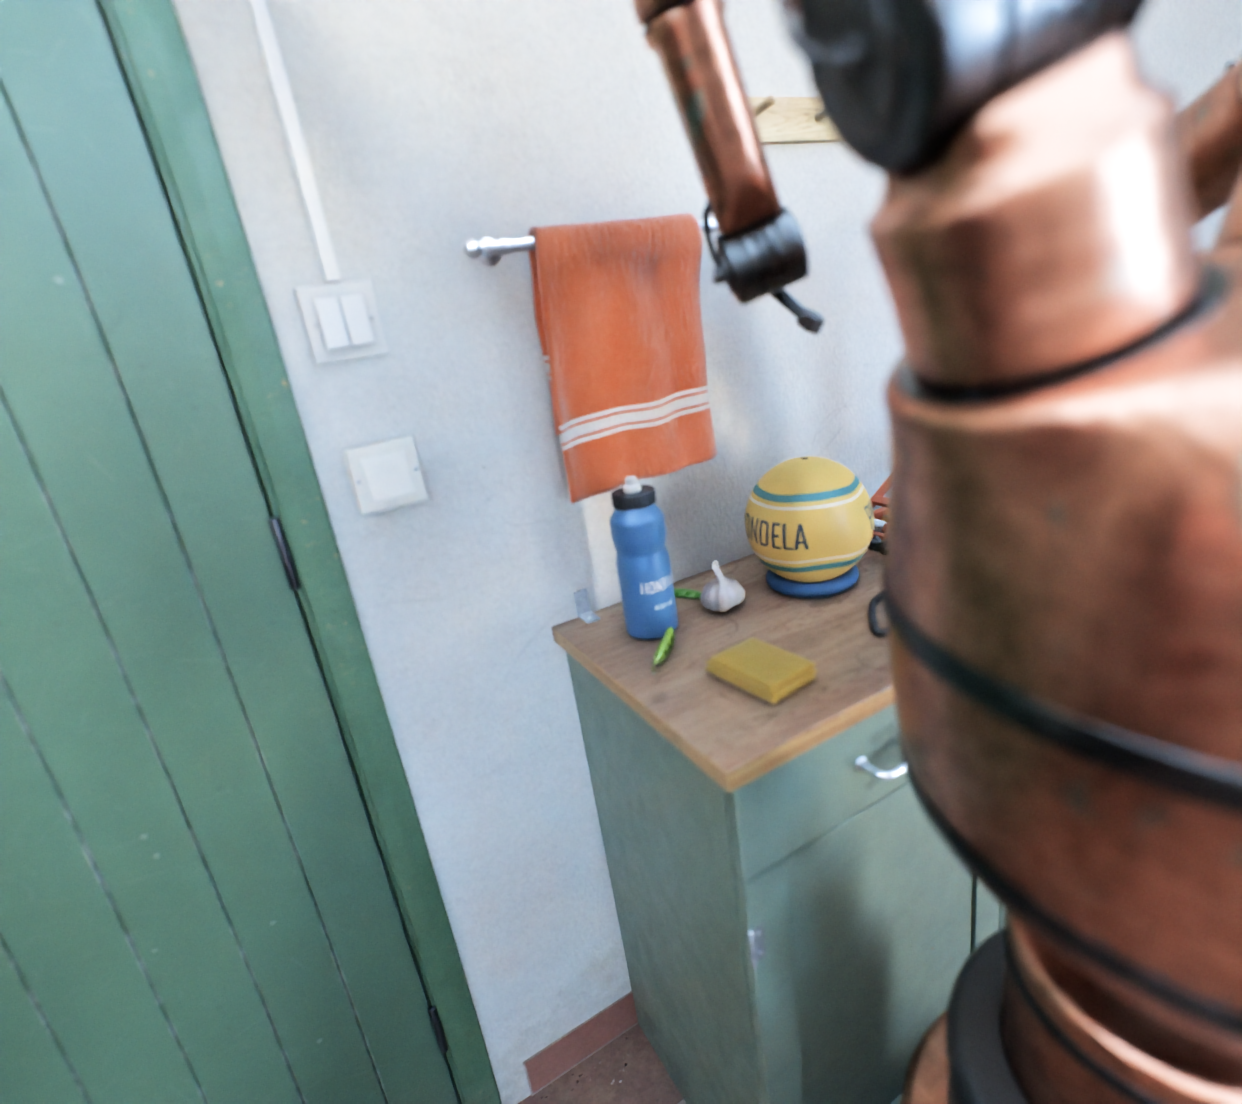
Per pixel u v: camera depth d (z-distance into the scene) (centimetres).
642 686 85.1
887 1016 97.4
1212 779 29.4
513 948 114.2
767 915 78.3
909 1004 99.7
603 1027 127.7
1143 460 28.9
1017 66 28.3
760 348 112.7
